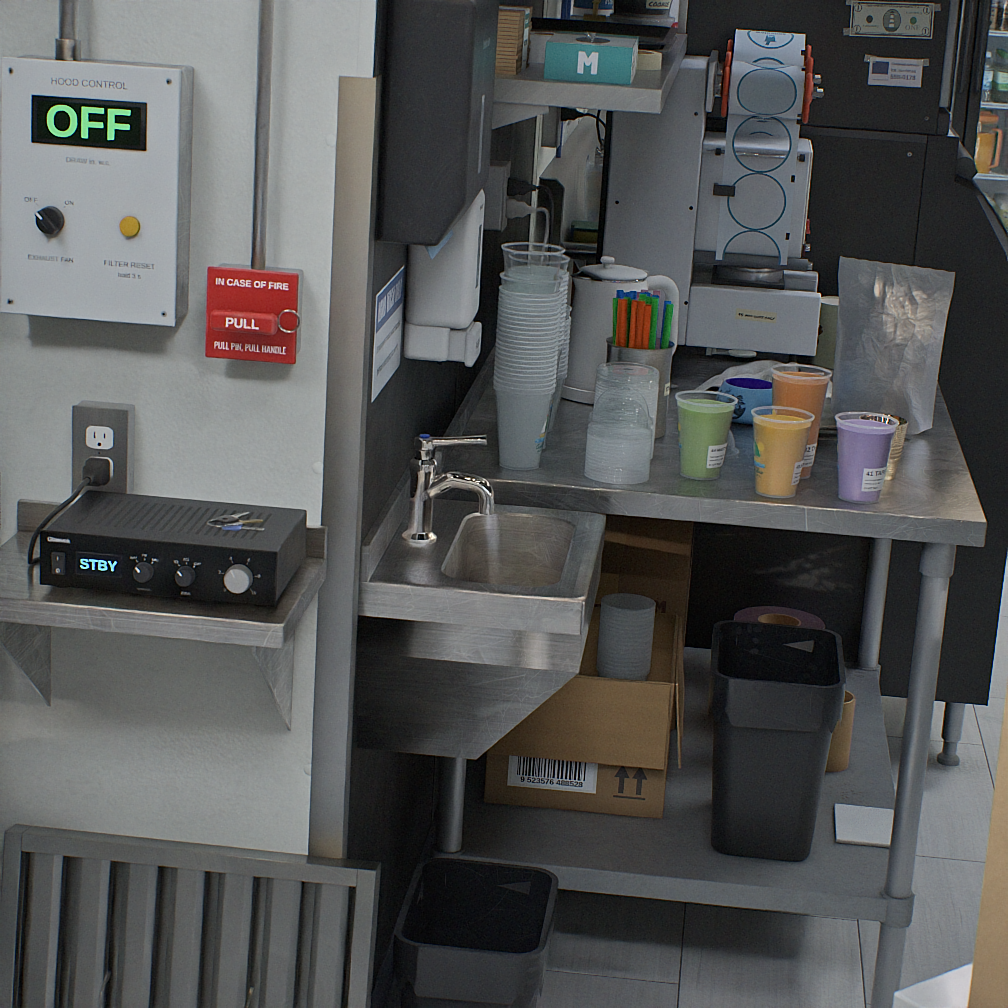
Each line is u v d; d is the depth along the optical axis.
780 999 3.664
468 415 3.668
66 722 2.944
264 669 2.690
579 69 3.209
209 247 2.753
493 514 3.249
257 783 2.937
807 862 3.611
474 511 3.245
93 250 2.680
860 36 4.284
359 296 2.746
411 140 2.758
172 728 2.929
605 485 3.356
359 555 2.876
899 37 4.276
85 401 2.810
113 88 2.626
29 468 2.856
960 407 4.452
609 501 3.345
